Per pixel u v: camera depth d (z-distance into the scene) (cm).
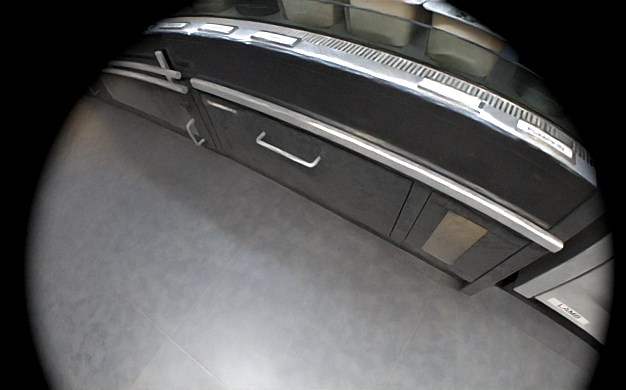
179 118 88.1
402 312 75.5
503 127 33.6
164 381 70.4
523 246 48.1
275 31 46.7
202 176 97.8
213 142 88.7
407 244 72.5
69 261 86.6
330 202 77.8
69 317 78.3
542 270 54.4
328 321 75.3
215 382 70.0
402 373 69.2
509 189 40.3
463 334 72.3
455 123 36.5
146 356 73.1
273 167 80.0
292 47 42.5
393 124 43.8
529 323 72.3
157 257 85.4
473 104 34.9
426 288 77.9
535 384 65.8
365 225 83.0
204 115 76.6
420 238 66.7
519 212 42.5
